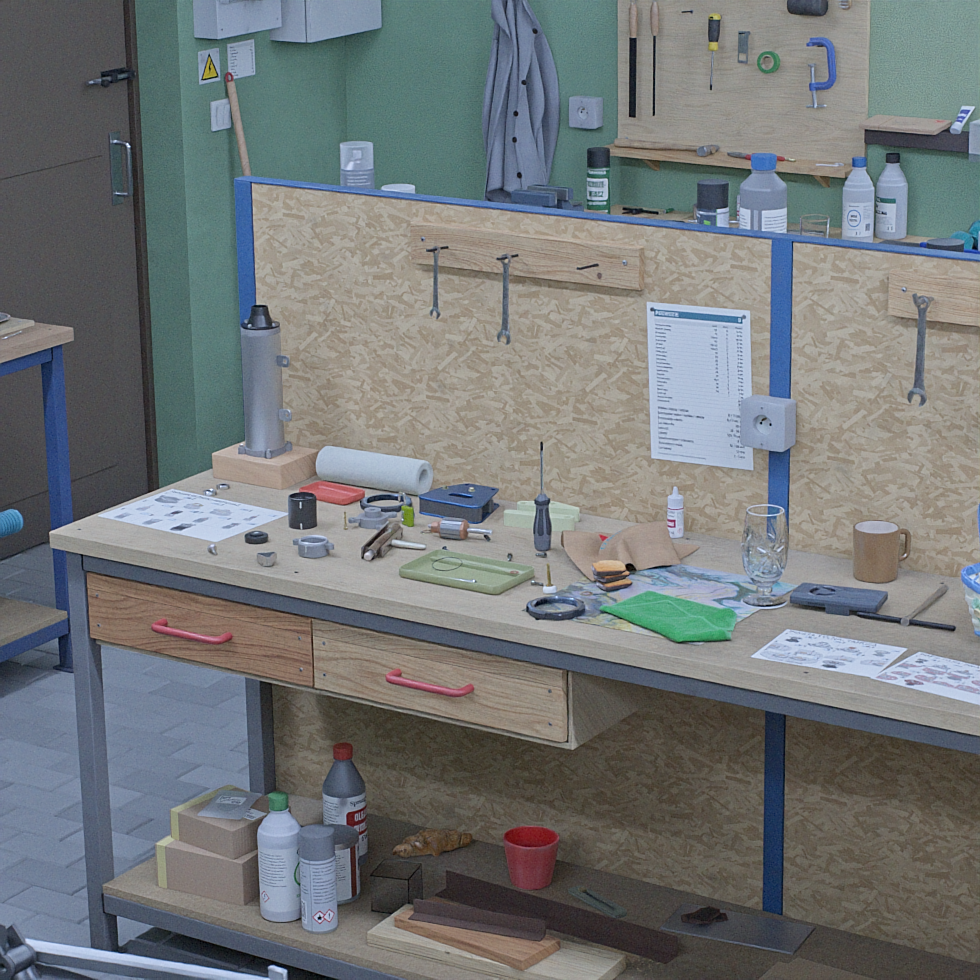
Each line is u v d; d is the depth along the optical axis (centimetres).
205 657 518.8
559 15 822.3
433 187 861.7
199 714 679.6
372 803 583.6
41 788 637.3
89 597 530.9
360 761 582.5
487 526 528.8
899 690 443.8
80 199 799.8
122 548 520.4
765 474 512.8
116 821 618.6
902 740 511.4
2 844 607.4
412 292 545.2
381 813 582.9
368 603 492.1
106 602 528.8
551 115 829.5
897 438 496.5
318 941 523.7
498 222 530.4
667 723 538.4
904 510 499.3
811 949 517.7
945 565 497.7
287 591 501.4
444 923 518.2
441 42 846.8
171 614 520.7
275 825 527.0
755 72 790.6
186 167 810.5
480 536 523.0
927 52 763.1
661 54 805.3
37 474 801.0
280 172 848.3
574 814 556.0
